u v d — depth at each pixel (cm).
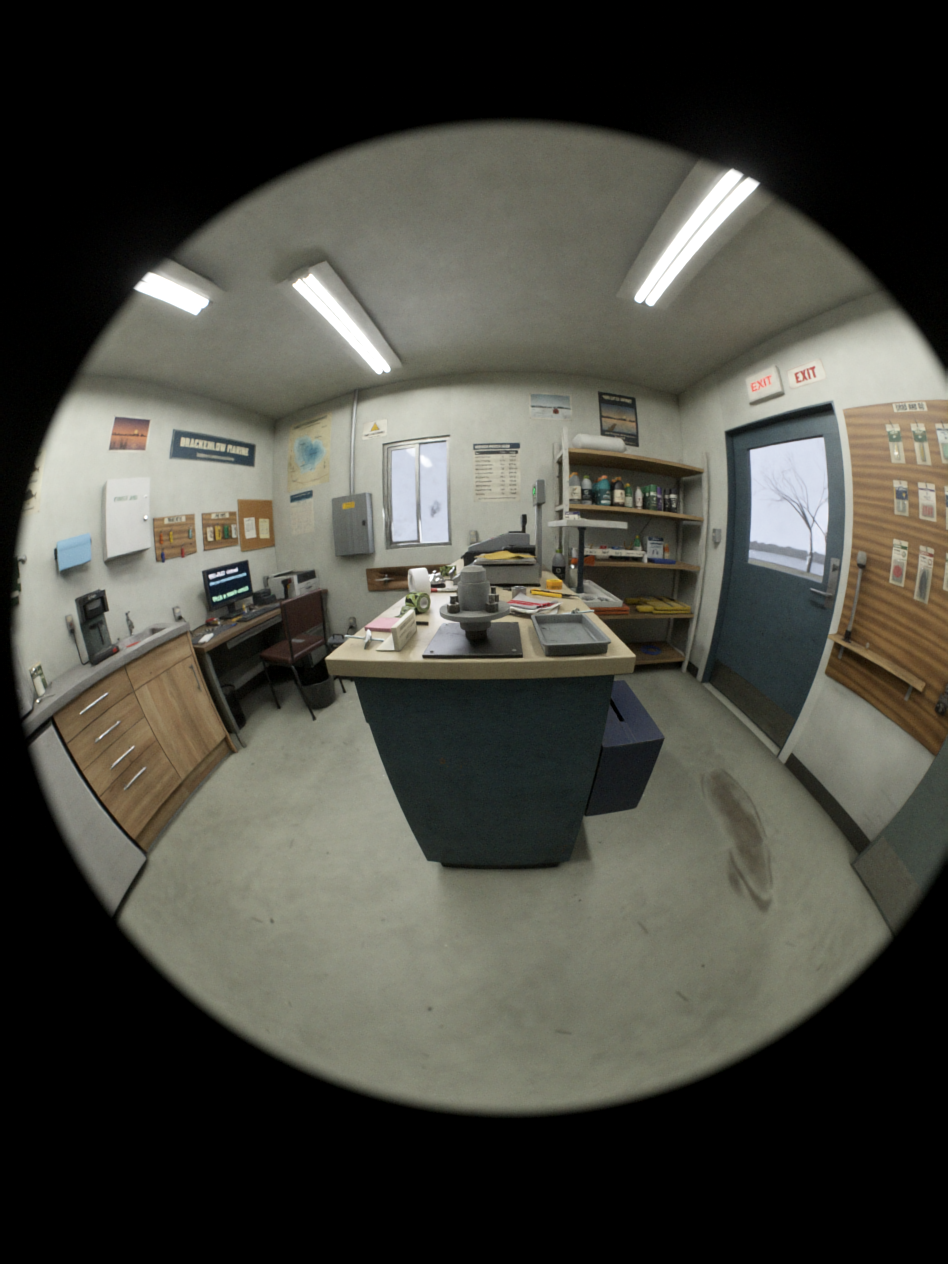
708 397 145.6
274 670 213.2
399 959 39.9
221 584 139.1
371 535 218.0
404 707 53.7
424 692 52.6
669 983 25.0
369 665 48.5
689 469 172.6
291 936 33.3
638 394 186.5
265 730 141.0
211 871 38.6
